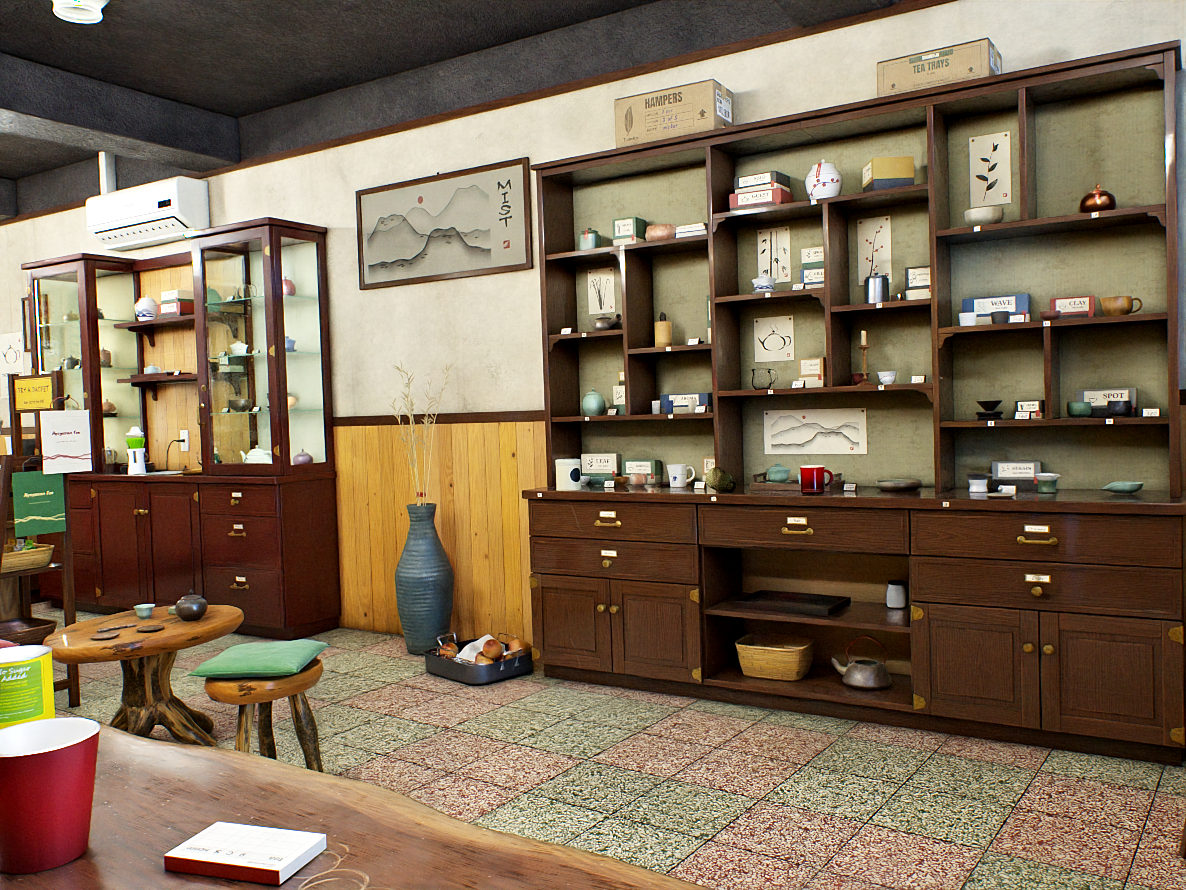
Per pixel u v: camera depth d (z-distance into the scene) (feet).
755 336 12.523
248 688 8.699
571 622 12.736
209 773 3.182
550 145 14.105
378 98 15.776
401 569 14.614
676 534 11.872
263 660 8.886
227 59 14.673
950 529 10.188
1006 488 10.414
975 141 11.033
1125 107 10.251
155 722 10.477
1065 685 9.698
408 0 12.790
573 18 13.569
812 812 8.621
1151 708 9.298
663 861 7.794
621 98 12.547
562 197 13.634
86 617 18.371
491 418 14.840
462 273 14.977
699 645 11.772
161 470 18.647
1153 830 8.045
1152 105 10.123
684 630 11.894
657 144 12.200
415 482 15.714
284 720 11.740
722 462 12.126
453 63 14.943
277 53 14.499
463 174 14.877
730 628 12.429
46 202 20.854
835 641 12.150
